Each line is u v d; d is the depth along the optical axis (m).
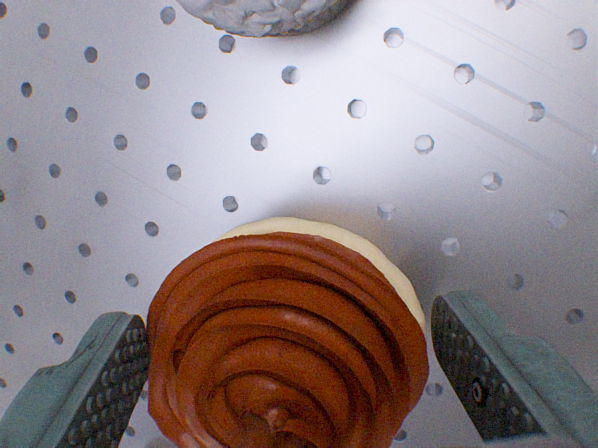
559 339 0.147
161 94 0.160
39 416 0.072
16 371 0.214
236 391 0.098
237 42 0.149
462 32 0.132
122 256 0.180
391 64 0.139
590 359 0.146
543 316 0.146
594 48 0.123
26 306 0.201
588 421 0.063
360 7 0.137
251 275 0.105
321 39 0.142
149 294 0.182
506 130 0.136
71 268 0.188
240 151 0.158
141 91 0.161
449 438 0.166
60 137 0.174
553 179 0.135
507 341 0.087
